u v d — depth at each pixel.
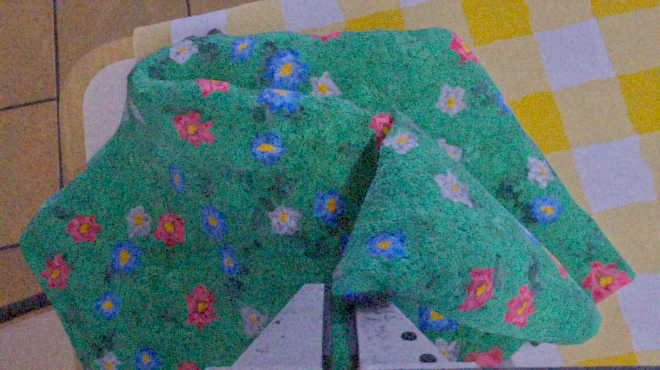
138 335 0.199
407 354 0.107
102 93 0.231
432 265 0.132
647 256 0.192
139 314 0.199
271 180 0.168
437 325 0.168
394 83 0.186
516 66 0.213
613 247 0.190
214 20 0.232
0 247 1.028
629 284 0.190
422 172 0.152
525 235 0.157
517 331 0.154
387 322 0.119
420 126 0.189
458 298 0.135
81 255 0.206
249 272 0.178
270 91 0.166
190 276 0.193
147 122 0.185
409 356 0.106
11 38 1.134
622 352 0.185
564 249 0.187
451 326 0.166
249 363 0.105
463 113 0.189
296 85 0.182
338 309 0.128
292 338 0.114
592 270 0.184
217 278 0.188
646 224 0.194
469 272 0.136
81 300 0.205
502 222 0.153
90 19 1.125
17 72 1.113
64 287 0.206
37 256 0.206
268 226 0.171
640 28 0.212
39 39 1.126
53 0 1.148
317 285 0.139
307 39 0.186
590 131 0.204
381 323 0.119
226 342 0.191
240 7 0.235
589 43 0.212
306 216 0.167
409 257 0.131
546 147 0.204
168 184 0.198
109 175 0.208
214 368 0.100
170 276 0.196
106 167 0.209
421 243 0.134
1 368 0.515
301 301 0.130
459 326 0.165
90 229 0.206
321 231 0.167
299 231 0.168
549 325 0.156
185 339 0.194
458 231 0.140
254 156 0.167
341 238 0.167
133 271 0.202
